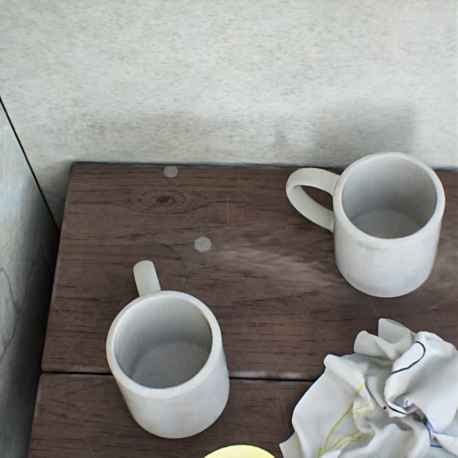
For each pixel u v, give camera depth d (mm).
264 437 853
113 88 880
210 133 930
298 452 836
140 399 789
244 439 853
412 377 828
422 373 837
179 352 882
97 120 923
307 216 913
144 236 937
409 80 847
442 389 806
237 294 908
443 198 833
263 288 909
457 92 858
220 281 914
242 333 892
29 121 931
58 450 858
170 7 787
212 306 905
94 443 859
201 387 788
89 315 908
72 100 899
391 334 859
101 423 866
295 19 790
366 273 865
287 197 946
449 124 898
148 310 826
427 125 901
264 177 956
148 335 860
